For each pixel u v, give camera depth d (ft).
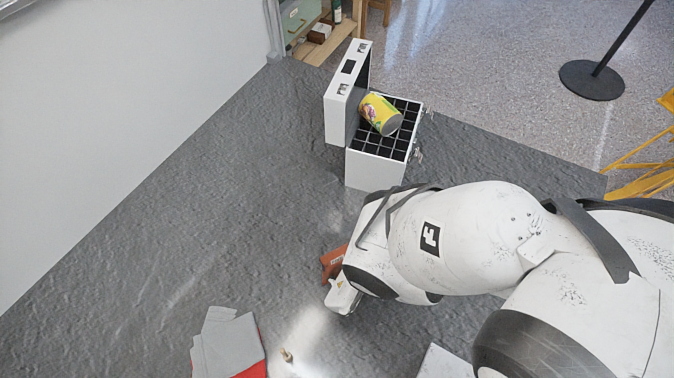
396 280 1.933
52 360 2.801
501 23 9.433
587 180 3.648
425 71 8.433
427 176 3.704
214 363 2.697
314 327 2.906
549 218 0.978
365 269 1.912
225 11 3.735
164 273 3.175
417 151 3.080
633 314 0.696
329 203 3.544
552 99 7.861
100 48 2.781
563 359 0.669
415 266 1.190
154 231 3.404
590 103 7.777
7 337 2.899
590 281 0.760
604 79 8.064
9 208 2.693
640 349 0.667
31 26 2.337
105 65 2.871
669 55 8.618
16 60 2.343
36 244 3.001
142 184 3.703
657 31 9.143
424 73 8.395
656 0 9.913
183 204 3.563
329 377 2.707
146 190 3.662
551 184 3.628
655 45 8.834
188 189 3.661
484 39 9.069
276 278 3.135
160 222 3.456
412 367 2.736
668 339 0.676
